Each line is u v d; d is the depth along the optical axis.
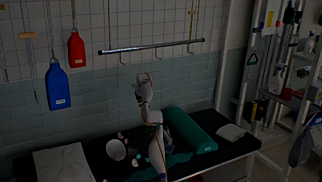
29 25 1.889
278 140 3.435
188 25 2.581
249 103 3.138
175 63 2.672
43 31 2.006
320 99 2.069
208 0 2.583
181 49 2.644
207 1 2.582
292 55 3.402
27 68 2.048
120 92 2.501
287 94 2.385
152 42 2.392
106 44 2.270
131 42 2.370
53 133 2.339
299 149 2.329
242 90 3.046
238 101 3.127
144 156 2.180
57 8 1.994
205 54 2.808
